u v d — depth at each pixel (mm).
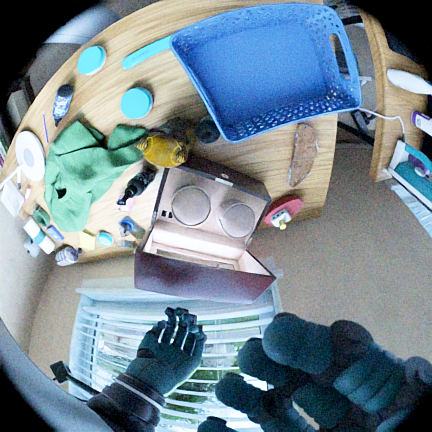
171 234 339
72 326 457
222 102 253
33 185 289
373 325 275
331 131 295
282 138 321
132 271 607
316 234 527
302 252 498
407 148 246
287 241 540
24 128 138
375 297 322
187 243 362
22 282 491
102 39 86
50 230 445
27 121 130
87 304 588
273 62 184
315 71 184
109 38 92
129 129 266
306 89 221
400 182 322
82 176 277
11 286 374
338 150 908
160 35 126
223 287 274
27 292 515
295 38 131
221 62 187
